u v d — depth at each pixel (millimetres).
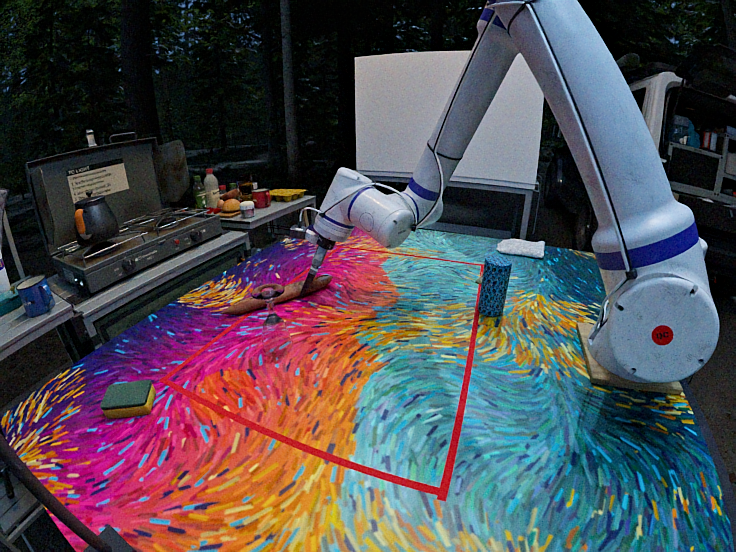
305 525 338
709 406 1172
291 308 827
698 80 1285
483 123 1622
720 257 1631
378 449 450
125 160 1068
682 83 1383
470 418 498
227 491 371
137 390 488
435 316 789
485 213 4743
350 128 8060
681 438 387
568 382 555
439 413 512
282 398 543
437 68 1585
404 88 1699
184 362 616
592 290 896
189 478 381
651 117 1658
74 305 693
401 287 932
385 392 560
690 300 292
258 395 546
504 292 752
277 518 343
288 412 514
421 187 743
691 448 363
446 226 3268
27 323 530
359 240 1311
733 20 3406
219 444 443
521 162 1628
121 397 467
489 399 534
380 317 788
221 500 357
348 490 387
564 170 4481
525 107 1500
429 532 329
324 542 318
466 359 638
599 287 914
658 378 341
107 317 738
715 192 1669
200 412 498
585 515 318
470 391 555
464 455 433
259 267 1072
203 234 1104
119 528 286
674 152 1725
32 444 357
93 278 729
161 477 373
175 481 372
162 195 1249
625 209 344
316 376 598
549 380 565
